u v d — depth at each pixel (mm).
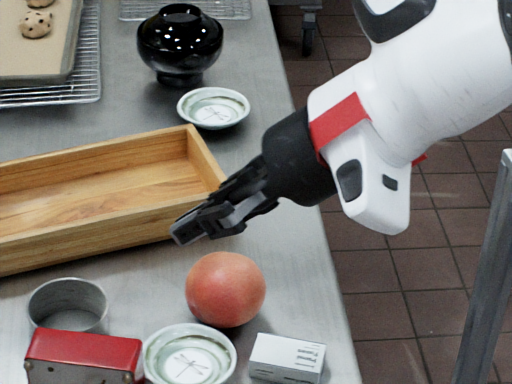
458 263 2636
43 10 1586
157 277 1166
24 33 1508
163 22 1416
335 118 804
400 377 2324
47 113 1406
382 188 807
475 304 1535
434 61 763
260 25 1628
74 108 1418
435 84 766
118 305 1128
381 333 2426
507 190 1379
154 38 1413
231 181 895
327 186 847
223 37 1450
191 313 1126
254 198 859
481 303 1509
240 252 1207
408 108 784
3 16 1567
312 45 3438
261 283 1086
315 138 812
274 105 1450
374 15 801
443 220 2766
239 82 1491
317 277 1182
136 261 1184
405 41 786
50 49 1492
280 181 848
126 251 1196
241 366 1071
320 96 824
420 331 2439
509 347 2415
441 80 763
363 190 791
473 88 760
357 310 2480
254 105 1447
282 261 1200
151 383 1045
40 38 1516
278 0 3271
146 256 1192
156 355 1060
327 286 1172
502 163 1383
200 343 1077
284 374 1048
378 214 801
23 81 1402
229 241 1221
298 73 3293
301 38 3471
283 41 3448
